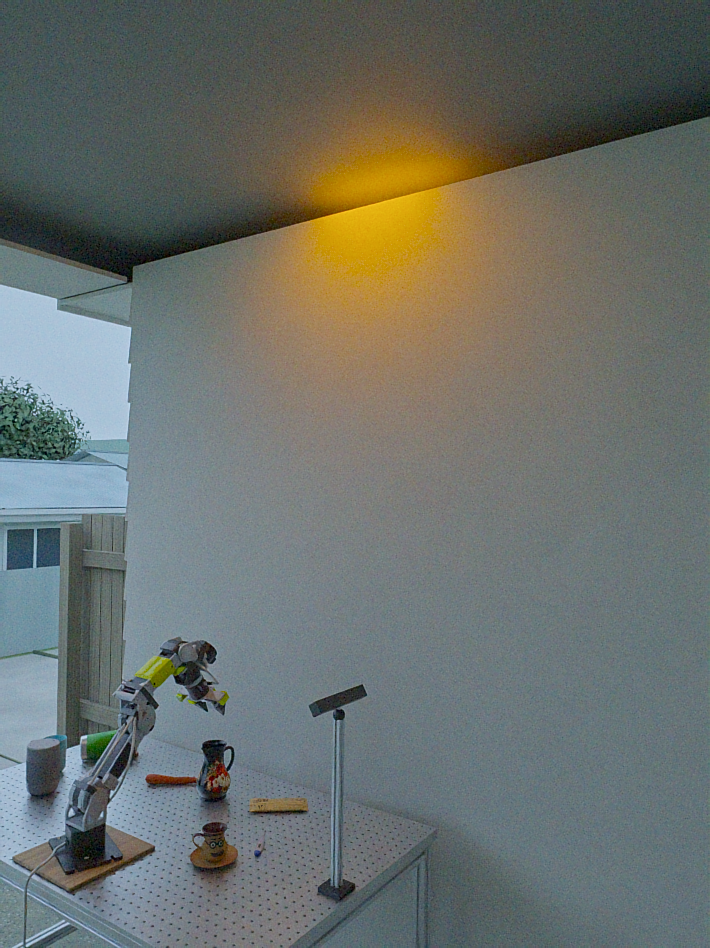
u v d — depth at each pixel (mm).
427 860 1847
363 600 2090
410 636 1998
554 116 1771
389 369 2056
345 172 2096
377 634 2060
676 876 1597
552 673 1767
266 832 1825
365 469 2096
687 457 1603
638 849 1644
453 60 1547
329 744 2148
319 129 1849
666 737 1615
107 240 2696
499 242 1872
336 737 1566
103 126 1848
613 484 1693
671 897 1602
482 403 1889
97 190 2245
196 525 2494
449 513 1937
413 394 2009
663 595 1625
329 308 2184
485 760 1862
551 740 1764
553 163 1794
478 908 1864
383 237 2078
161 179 2159
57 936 2315
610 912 1676
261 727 2303
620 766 1670
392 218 2062
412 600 1996
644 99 1690
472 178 1920
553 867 1755
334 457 2161
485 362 1887
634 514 1665
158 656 1905
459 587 1915
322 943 1474
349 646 2114
